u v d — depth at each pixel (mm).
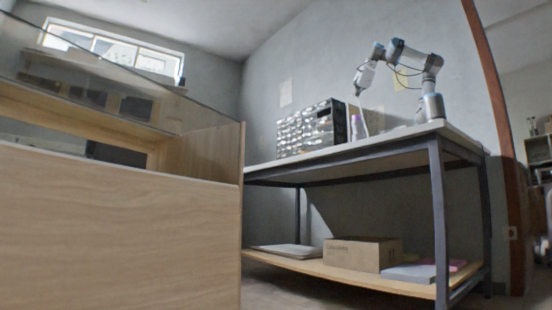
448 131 805
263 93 3246
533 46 2953
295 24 2919
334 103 1851
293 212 2443
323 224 2117
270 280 1684
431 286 821
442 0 1518
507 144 1132
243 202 3225
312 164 1270
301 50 2745
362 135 1184
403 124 1680
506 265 1037
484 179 1150
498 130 1178
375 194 1773
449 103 1436
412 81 1662
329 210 2091
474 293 1119
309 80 2559
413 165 1451
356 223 1858
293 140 2121
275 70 3106
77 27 2655
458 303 1028
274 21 3026
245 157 3357
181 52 3400
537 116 3290
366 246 1154
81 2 2447
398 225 1588
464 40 1385
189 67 3436
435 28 1552
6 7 1966
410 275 906
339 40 2296
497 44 3067
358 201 1879
